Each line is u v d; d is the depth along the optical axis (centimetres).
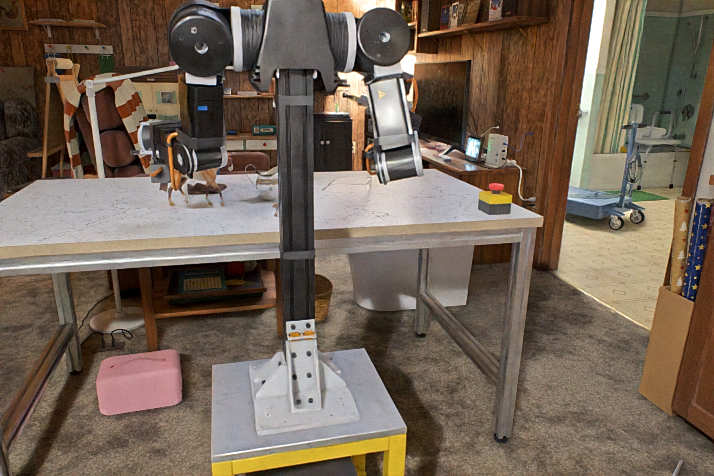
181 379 191.5
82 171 261.9
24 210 144.7
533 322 253.8
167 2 471.4
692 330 164.9
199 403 187.3
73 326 197.2
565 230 409.4
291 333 104.0
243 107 514.5
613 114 549.1
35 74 461.7
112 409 179.2
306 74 91.8
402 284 258.3
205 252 128.4
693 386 165.9
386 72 92.9
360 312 261.4
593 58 517.7
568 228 415.0
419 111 419.7
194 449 164.4
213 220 138.0
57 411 181.6
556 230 314.1
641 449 167.7
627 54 531.2
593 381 205.0
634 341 237.0
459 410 185.9
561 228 316.0
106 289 283.8
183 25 82.5
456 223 140.7
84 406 184.6
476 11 354.1
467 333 194.1
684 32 602.9
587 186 551.7
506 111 345.4
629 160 404.5
